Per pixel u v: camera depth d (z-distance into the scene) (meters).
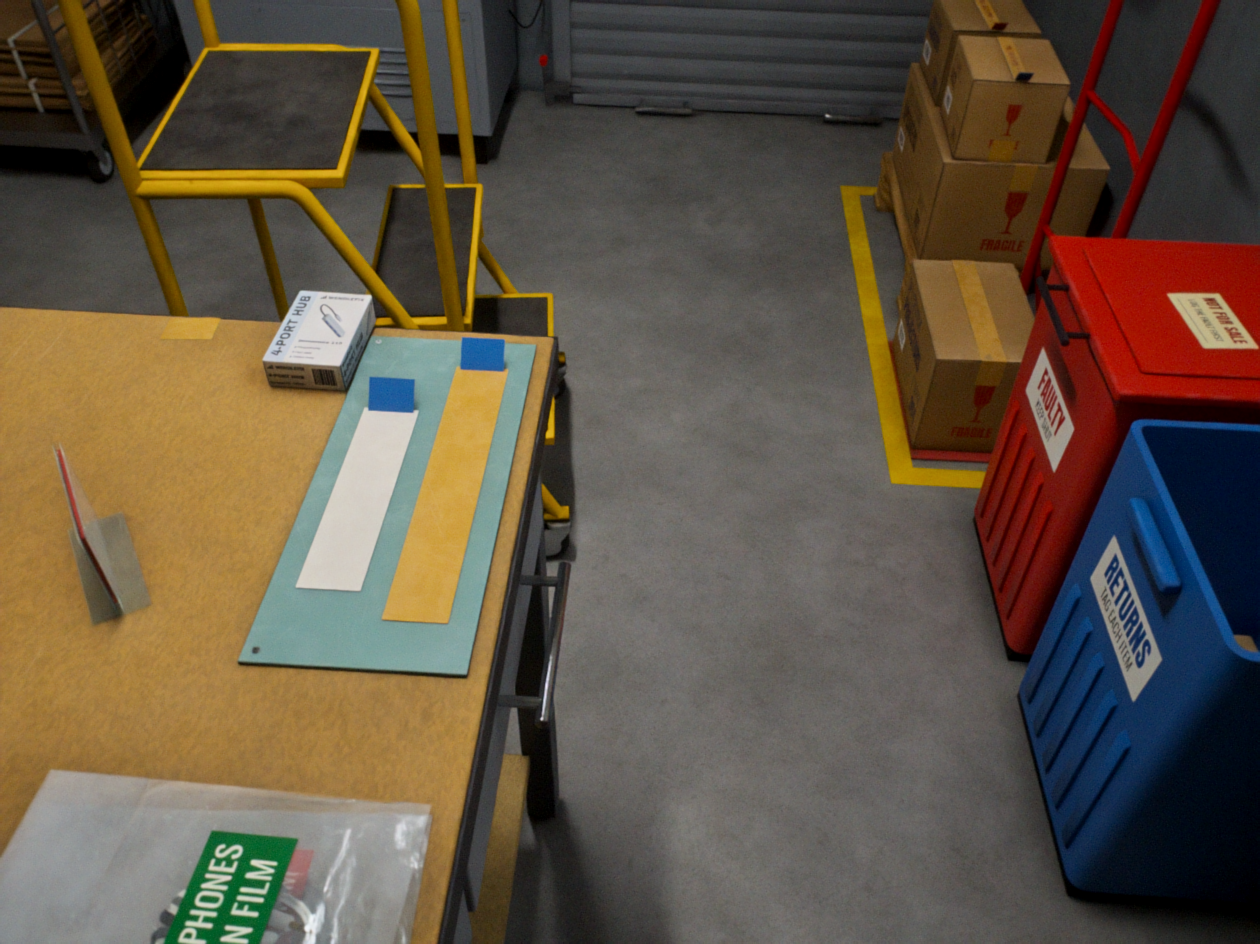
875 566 1.938
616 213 2.851
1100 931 1.458
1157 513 1.240
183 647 0.727
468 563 0.784
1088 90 1.970
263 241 1.942
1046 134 2.213
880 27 3.132
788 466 2.130
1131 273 1.533
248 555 0.790
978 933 1.451
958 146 2.248
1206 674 1.116
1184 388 1.348
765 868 1.510
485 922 1.261
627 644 1.794
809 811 1.576
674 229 2.798
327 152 1.438
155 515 0.817
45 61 2.762
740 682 1.742
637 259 2.685
